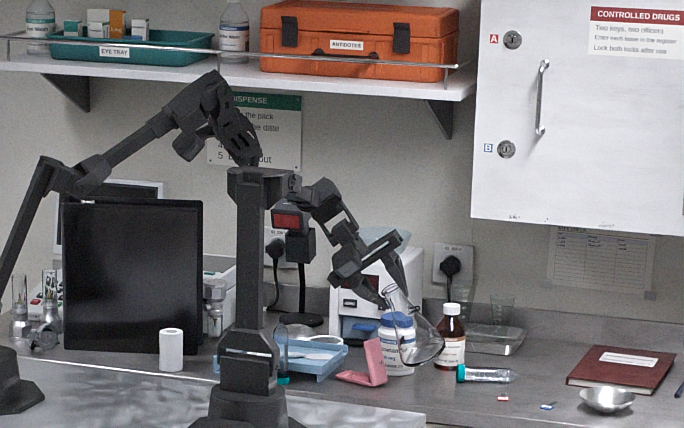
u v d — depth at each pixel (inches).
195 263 135.29
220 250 151.58
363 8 136.93
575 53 126.53
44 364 132.29
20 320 140.37
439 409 126.71
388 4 140.94
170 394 126.04
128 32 146.90
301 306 146.77
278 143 147.00
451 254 144.48
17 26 151.82
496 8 127.43
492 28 127.93
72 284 136.81
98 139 152.34
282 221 140.68
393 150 144.18
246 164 123.97
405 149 143.83
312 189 120.41
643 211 128.12
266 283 150.12
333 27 134.92
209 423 113.77
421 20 132.60
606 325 141.66
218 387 117.30
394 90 131.54
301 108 145.53
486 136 130.28
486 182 131.25
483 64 128.87
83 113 152.11
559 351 140.49
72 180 119.93
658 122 126.01
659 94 125.44
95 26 141.69
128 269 135.98
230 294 144.43
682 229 127.58
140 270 135.91
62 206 135.10
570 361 137.97
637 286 140.75
